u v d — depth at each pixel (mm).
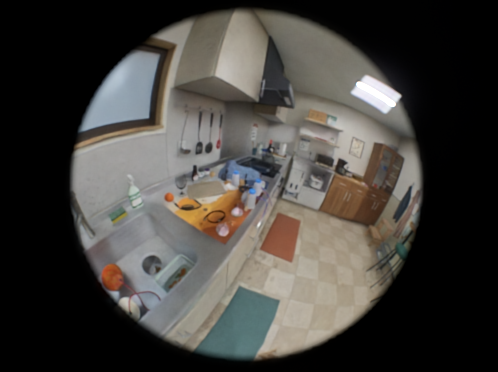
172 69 435
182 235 452
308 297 789
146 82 395
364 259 1095
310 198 2257
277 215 2012
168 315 158
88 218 238
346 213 1986
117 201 428
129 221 415
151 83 428
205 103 821
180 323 203
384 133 1356
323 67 833
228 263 523
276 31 468
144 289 284
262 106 1544
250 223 594
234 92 686
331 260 1201
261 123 2086
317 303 703
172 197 618
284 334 451
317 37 380
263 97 1150
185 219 538
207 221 558
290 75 1374
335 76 901
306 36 424
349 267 1041
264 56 668
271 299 802
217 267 360
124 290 215
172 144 710
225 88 605
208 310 490
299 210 2229
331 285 867
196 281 295
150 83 422
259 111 1591
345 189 1873
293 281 985
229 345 349
